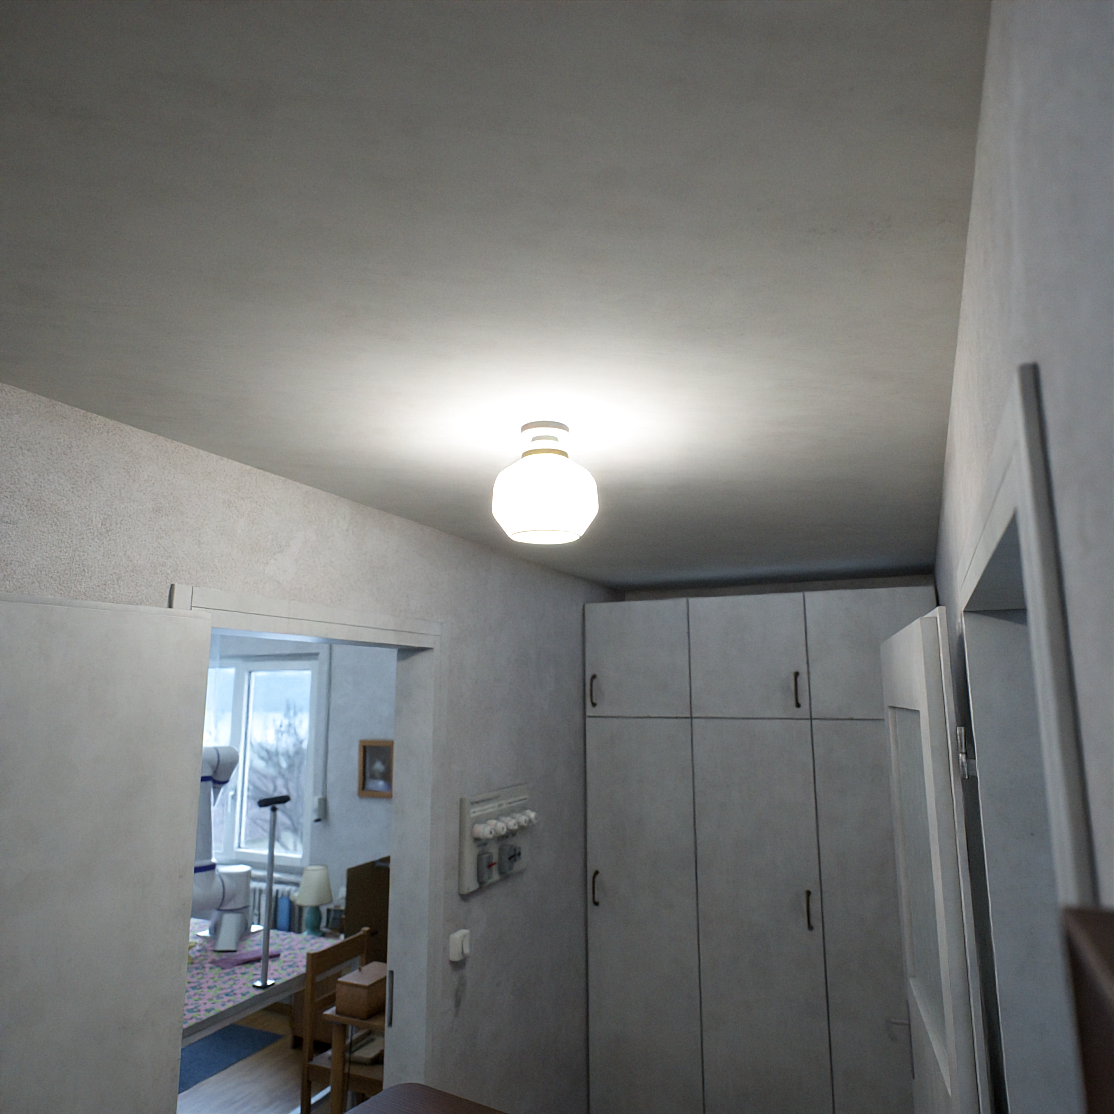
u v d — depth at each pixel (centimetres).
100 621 132.7
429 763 245.8
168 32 64.8
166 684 141.7
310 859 483.6
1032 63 48.5
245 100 72.2
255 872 496.8
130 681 136.1
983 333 86.2
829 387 140.5
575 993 331.1
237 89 70.9
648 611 355.4
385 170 82.0
